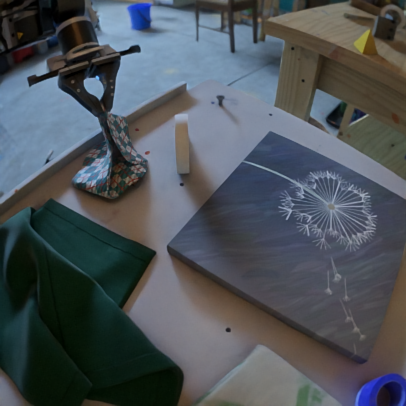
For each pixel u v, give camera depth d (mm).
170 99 555
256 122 512
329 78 626
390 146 1103
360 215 370
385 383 239
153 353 265
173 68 2234
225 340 294
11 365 252
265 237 349
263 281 316
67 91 380
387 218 367
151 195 409
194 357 283
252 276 319
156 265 346
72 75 361
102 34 2864
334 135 1748
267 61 2358
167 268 344
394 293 319
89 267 336
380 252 335
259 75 2182
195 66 2255
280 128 503
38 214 376
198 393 260
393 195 393
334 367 271
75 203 400
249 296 307
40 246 292
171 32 2791
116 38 2743
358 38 542
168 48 2503
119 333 280
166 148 467
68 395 231
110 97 392
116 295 318
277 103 735
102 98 389
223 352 286
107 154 415
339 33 546
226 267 326
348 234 352
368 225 360
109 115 420
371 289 306
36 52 2715
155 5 3598
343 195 390
